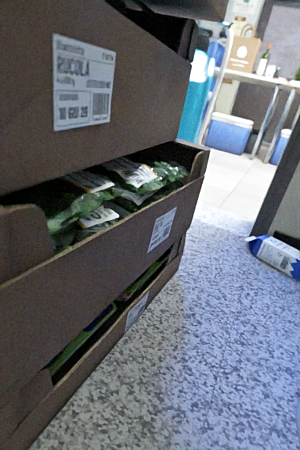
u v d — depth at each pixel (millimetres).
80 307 347
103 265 361
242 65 2707
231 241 1067
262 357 593
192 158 672
